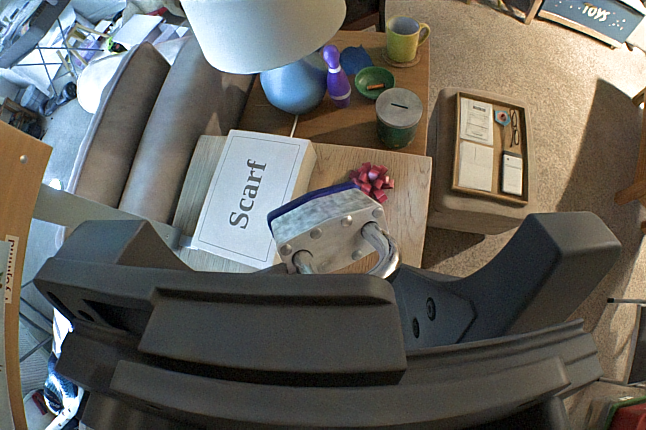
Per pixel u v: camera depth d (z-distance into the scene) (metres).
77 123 1.721
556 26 1.286
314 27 0.337
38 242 1.513
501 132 0.794
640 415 0.450
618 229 0.963
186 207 0.474
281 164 0.397
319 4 0.315
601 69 1.167
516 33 1.306
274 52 0.345
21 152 0.158
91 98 0.842
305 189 0.437
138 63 0.479
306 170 0.419
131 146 0.500
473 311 0.058
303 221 0.162
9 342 0.140
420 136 0.578
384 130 0.524
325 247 0.157
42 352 1.228
